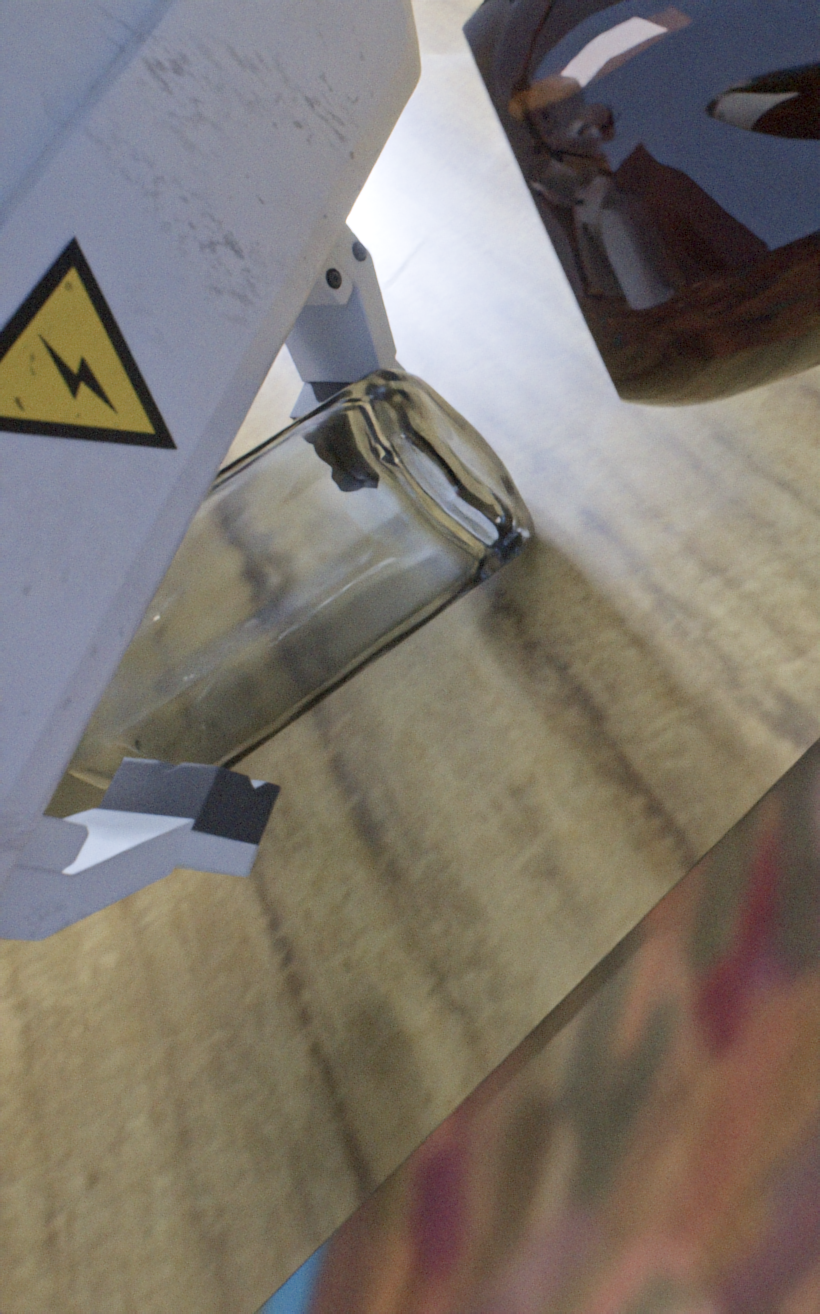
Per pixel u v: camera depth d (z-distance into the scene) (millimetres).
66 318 102
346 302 157
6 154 98
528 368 200
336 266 154
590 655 155
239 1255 124
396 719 162
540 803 144
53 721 102
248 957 147
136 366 110
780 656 143
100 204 106
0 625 96
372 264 164
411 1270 116
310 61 137
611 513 170
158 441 114
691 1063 118
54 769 103
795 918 123
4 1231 136
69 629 104
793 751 135
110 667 110
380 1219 121
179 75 115
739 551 156
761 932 124
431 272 232
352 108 146
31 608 99
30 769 100
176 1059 142
